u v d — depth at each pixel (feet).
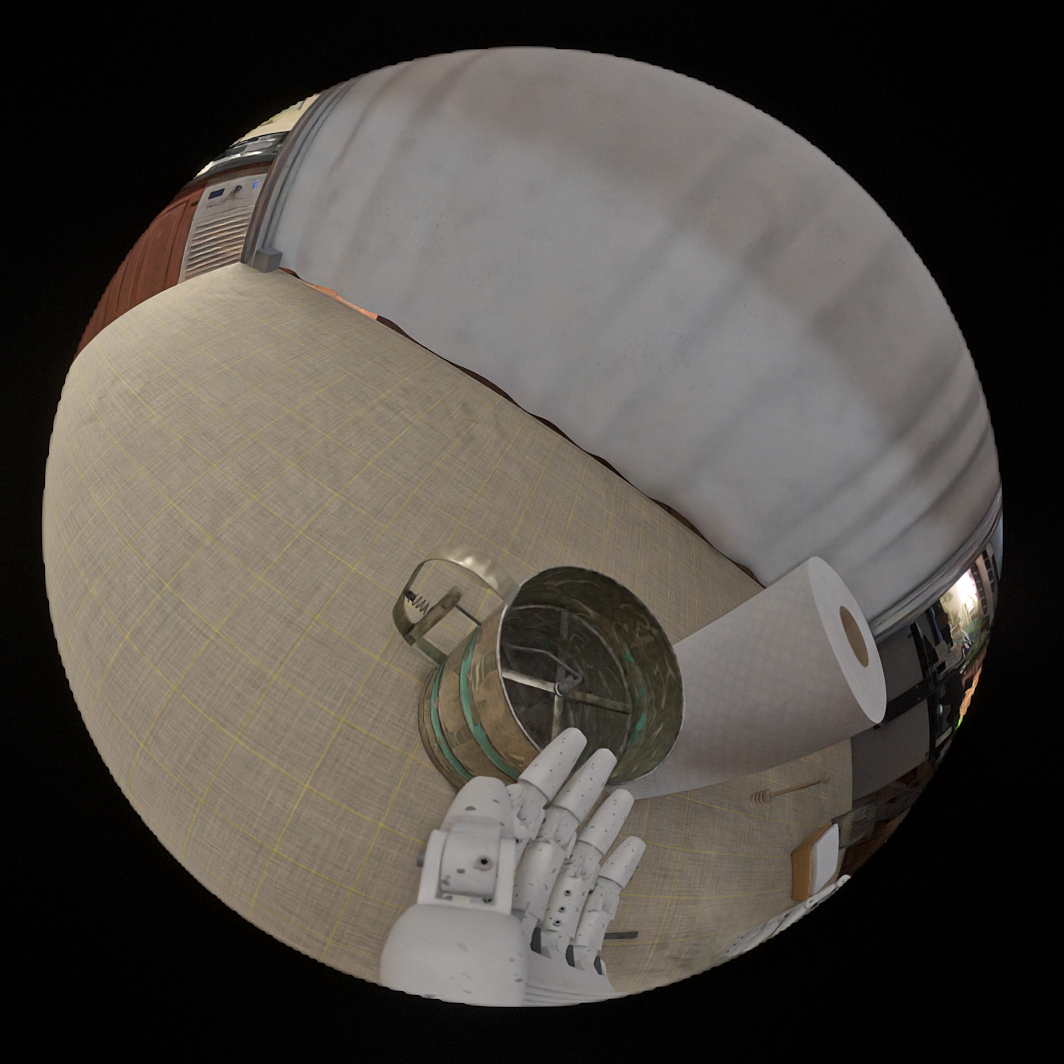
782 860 1.035
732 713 0.680
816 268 1.137
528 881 0.310
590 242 1.433
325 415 1.304
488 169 1.282
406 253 1.647
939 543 1.588
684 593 1.742
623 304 1.557
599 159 1.162
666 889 0.829
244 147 2.813
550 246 1.485
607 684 0.944
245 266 1.613
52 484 0.512
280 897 0.445
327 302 1.748
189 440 0.951
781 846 1.085
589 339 1.691
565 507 1.668
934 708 2.551
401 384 1.623
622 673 0.899
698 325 1.497
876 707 0.528
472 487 1.462
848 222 0.902
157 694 0.572
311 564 0.977
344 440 1.284
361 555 1.074
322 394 1.355
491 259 1.548
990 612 8.386
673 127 0.959
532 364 1.857
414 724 0.873
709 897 0.841
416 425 1.512
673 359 1.634
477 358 1.923
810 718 0.557
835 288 1.142
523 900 0.285
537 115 1.050
